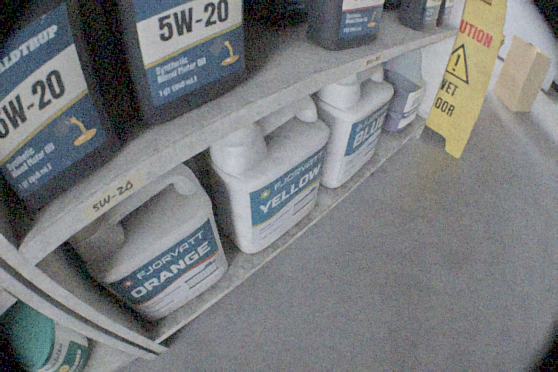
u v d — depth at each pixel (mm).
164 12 158
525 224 688
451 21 572
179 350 477
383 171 799
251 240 486
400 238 661
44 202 163
